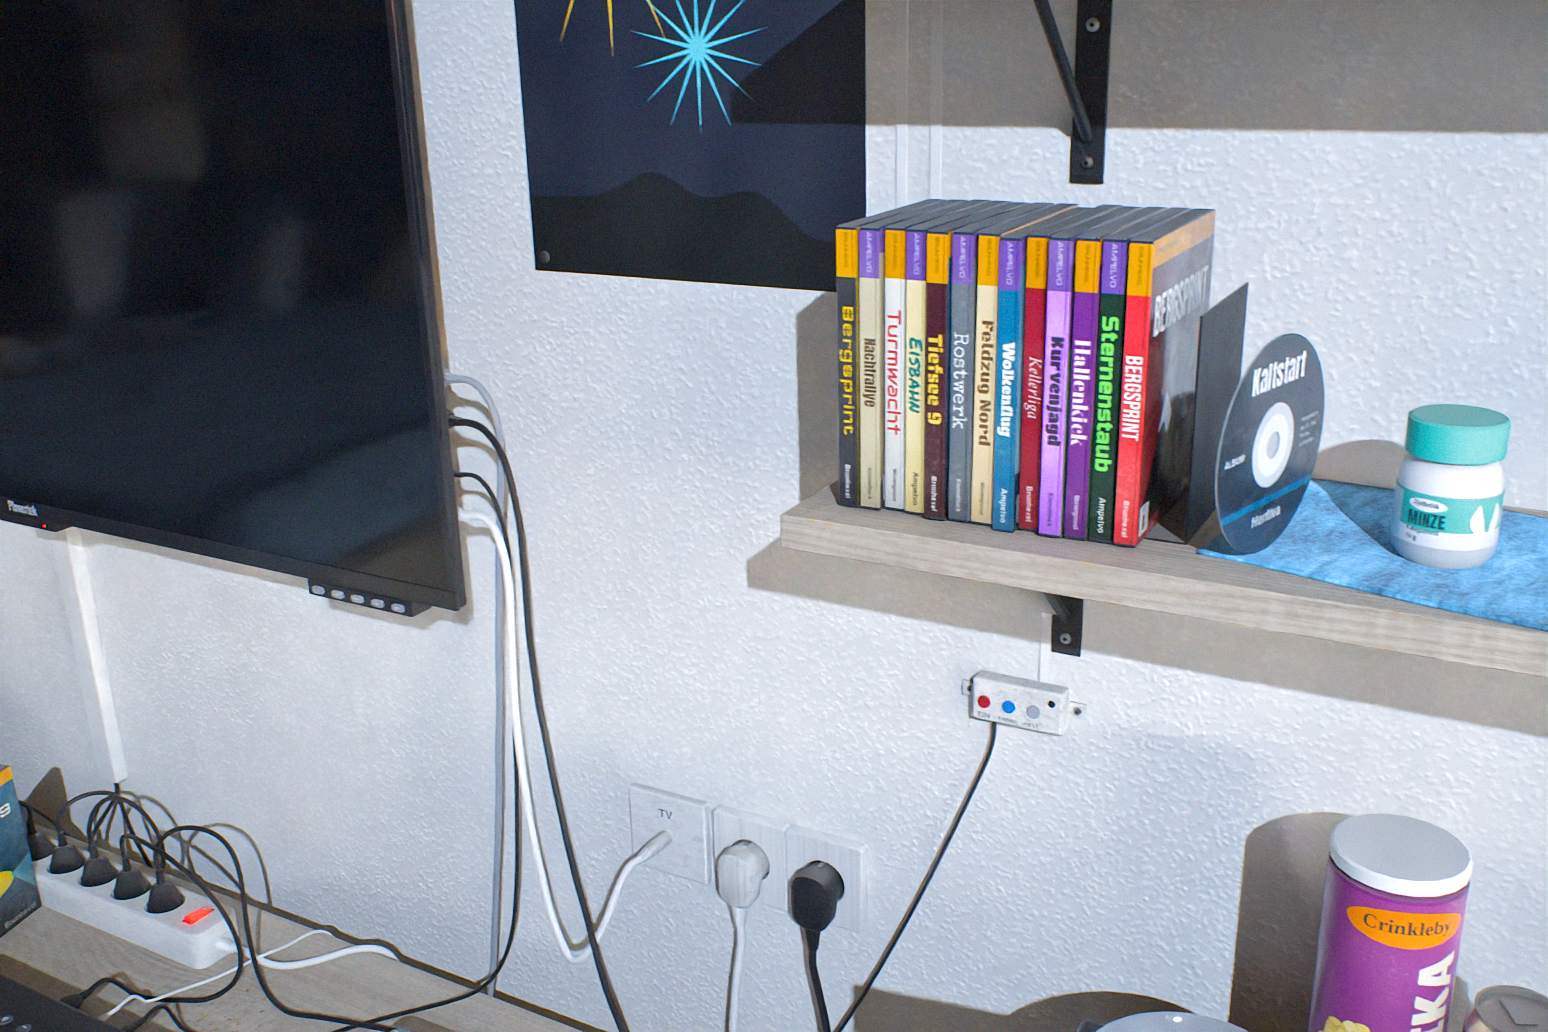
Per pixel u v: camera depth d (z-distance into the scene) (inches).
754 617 45.96
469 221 46.84
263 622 58.31
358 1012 53.92
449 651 53.42
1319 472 35.90
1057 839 42.87
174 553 59.84
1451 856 32.80
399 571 46.98
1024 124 36.93
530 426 48.18
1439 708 36.19
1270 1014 41.12
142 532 53.08
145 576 61.31
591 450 47.20
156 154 46.73
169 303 48.60
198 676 61.59
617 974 54.18
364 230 43.26
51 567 64.58
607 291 44.97
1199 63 34.42
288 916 63.63
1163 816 40.91
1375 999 33.09
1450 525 29.65
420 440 44.73
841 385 33.97
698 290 43.30
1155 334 30.63
